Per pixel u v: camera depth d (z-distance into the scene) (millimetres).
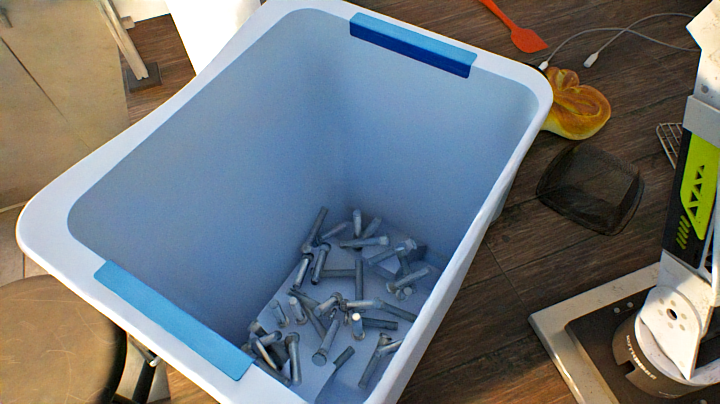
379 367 565
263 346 547
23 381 735
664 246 435
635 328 505
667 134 770
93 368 742
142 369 1197
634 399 522
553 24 935
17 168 1417
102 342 765
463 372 577
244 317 579
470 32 932
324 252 633
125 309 279
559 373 572
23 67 1191
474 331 604
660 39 898
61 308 800
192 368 259
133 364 1300
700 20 331
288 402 247
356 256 649
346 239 682
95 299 284
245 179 475
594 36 911
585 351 553
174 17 664
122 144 352
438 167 499
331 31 445
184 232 429
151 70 888
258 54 422
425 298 611
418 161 510
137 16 986
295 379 506
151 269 411
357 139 543
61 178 336
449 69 397
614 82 840
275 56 442
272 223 550
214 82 390
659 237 667
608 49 889
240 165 460
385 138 513
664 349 485
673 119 787
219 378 255
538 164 747
